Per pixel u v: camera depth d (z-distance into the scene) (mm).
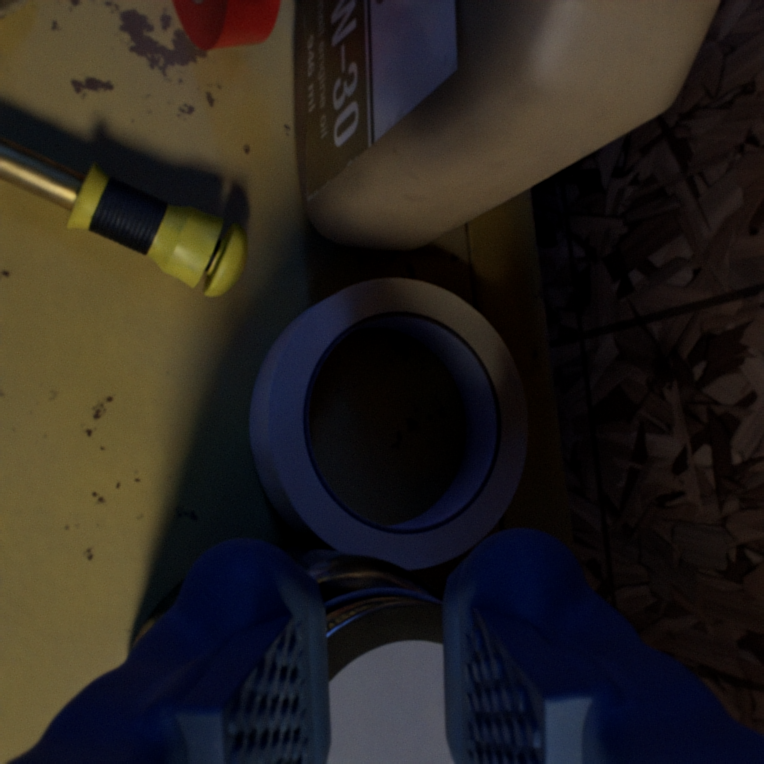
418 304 336
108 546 303
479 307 375
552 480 381
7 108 305
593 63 210
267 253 338
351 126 280
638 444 543
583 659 103
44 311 303
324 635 128
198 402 321
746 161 455
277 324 337
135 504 308
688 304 498
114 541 304
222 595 118
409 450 354
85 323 308
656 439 529
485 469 342
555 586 119
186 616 120
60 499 298
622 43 209
